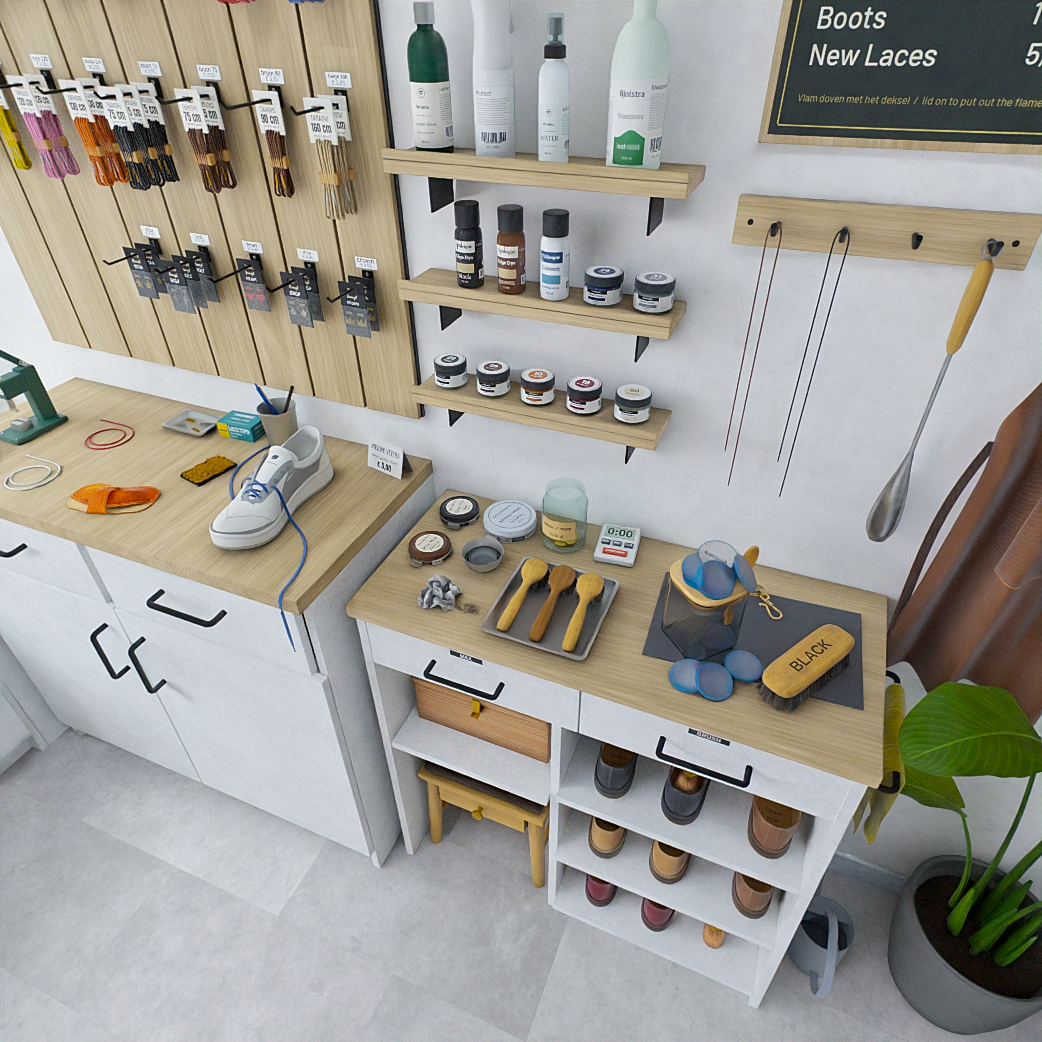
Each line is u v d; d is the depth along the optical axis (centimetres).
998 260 86.1
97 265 147.1
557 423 113.7
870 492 111.3
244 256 130.6
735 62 86.7
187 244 134.4
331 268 124.5
